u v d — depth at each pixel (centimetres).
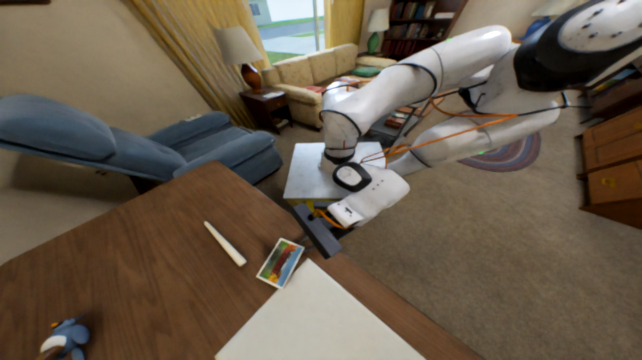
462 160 152.3
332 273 39.9
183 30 119.7
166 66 131.0
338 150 47.3
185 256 44.8
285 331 33.2
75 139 57.0
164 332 34.2
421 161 32.3
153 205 57.9
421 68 26.1
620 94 160.9
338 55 213.9
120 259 45.3
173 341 33.1
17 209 64.4
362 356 30.2
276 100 161.4
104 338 34.1
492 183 132.8
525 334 73.4
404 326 32.7
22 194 71.1
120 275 42.4
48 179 87.8
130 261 44.8
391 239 106.3
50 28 89.5
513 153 154.8
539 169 140.0
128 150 72.1
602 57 16.6
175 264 43.5
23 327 36.1
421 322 33.0
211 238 48.0
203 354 31.6
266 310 35.7
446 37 272.9
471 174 140.6
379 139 152.8
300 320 34.2
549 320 76.2
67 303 38.8
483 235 104.6
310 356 30.6
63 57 97.6
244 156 100.3
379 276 92.4
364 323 33.3
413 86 28.0
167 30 111.1
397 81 27.9
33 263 45.9
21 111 50.9
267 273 39.4
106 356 32.2
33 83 96.2
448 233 106.8
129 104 130.1
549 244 98.7
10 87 92.2
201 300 37.7
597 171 119.4
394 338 31.6
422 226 111.1
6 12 79.7
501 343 72.0
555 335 72.8
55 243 49.8
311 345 31.6
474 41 23.5
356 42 251.9
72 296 39.7
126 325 35.3
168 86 139.7
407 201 125.5
